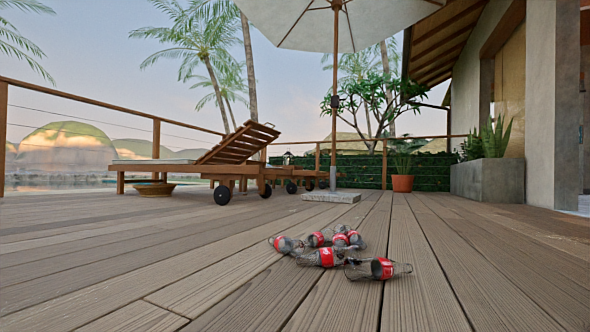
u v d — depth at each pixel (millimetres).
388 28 2955
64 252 678
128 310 402
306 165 5585
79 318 378
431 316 406
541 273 607
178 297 448
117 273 547
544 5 2157
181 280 519
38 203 1643
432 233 1023
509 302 459
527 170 2385
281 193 3066
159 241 809
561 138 1971
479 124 3801
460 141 4864
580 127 4557
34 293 450
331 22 3032
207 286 495
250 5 2618
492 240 928
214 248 747
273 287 497
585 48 4666
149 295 453
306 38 3267
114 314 390
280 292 477
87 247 727
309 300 449
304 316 397
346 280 539
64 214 1259
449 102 7061
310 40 3296
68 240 795
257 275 567
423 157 4268
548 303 459
